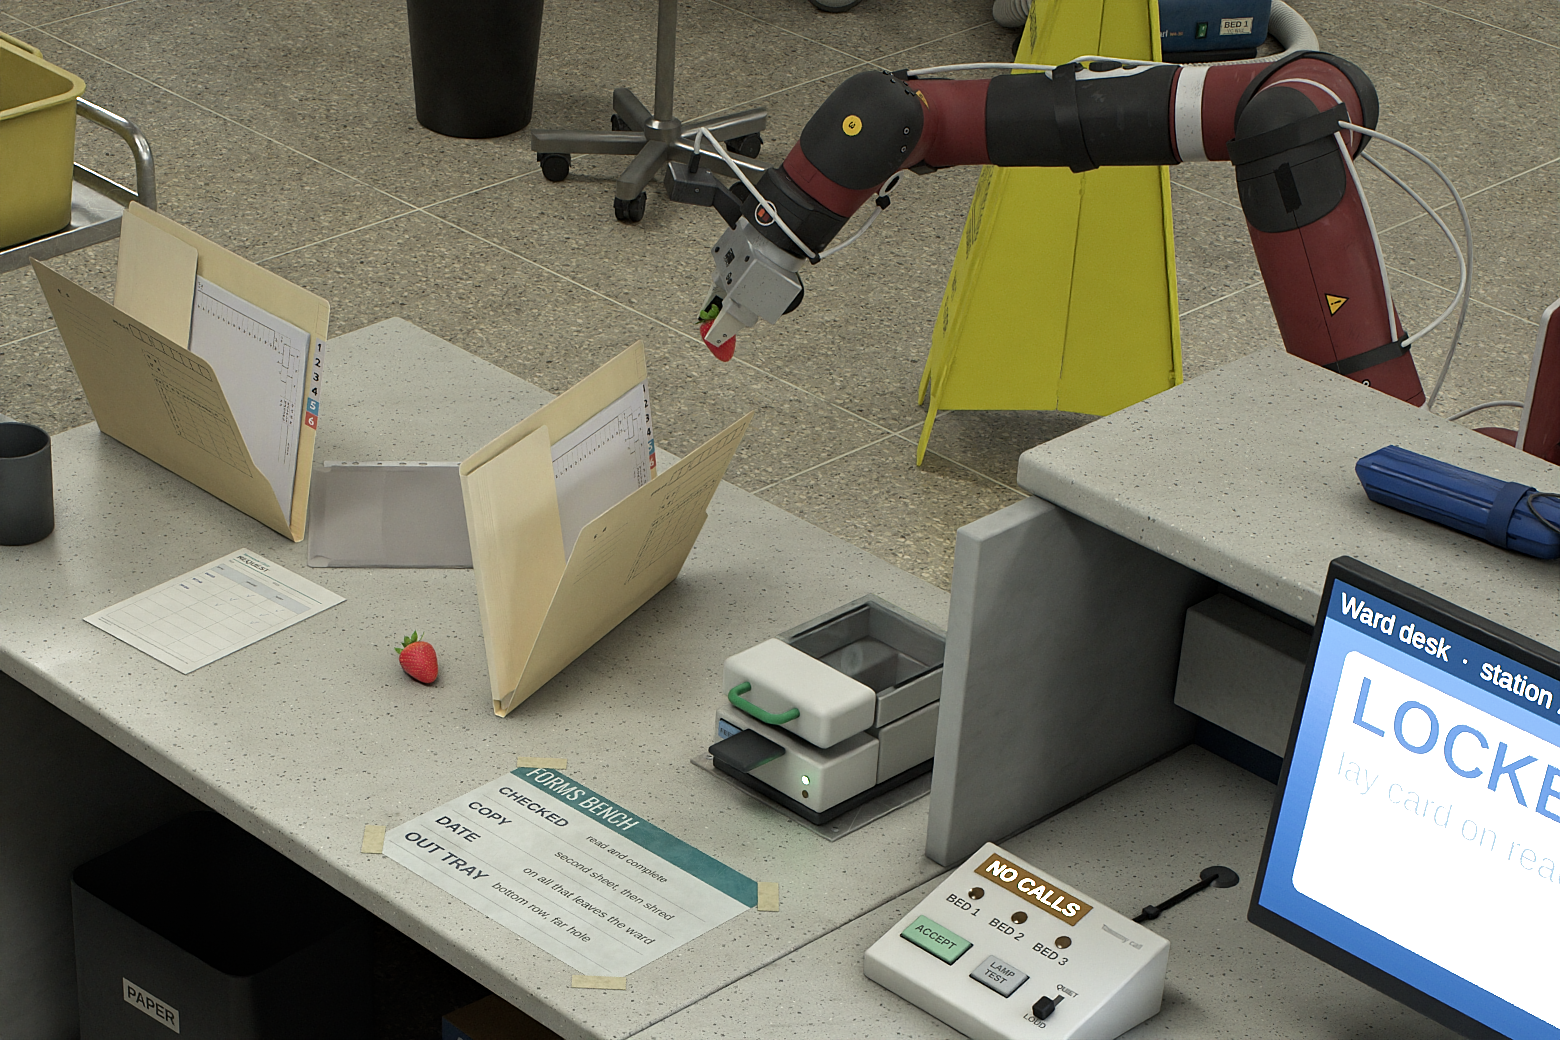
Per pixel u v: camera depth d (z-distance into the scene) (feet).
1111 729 10.605
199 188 20.339
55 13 22.529
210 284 11.822
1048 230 17.087
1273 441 9.985
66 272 19.352
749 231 11.256
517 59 20.831
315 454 12.342
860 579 11.730
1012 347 17.433
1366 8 23.329
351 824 10.426
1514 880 8.780
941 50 22.474
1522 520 9.388
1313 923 9.276
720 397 18.346
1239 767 10.839
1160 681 10.673
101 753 13.034
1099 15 16.479
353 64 21.973
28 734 12.743
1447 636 8.711
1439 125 21.698
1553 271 19.968
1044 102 11.224
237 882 13.239
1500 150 21.401
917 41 22.590
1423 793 8.901
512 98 20.974
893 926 9.870
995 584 9.850
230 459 11.723
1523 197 20.822
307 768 10.671
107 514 11.939
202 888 13.350
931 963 9.749
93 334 11.889
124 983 12.773
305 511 11.786
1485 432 11.219
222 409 11.469
